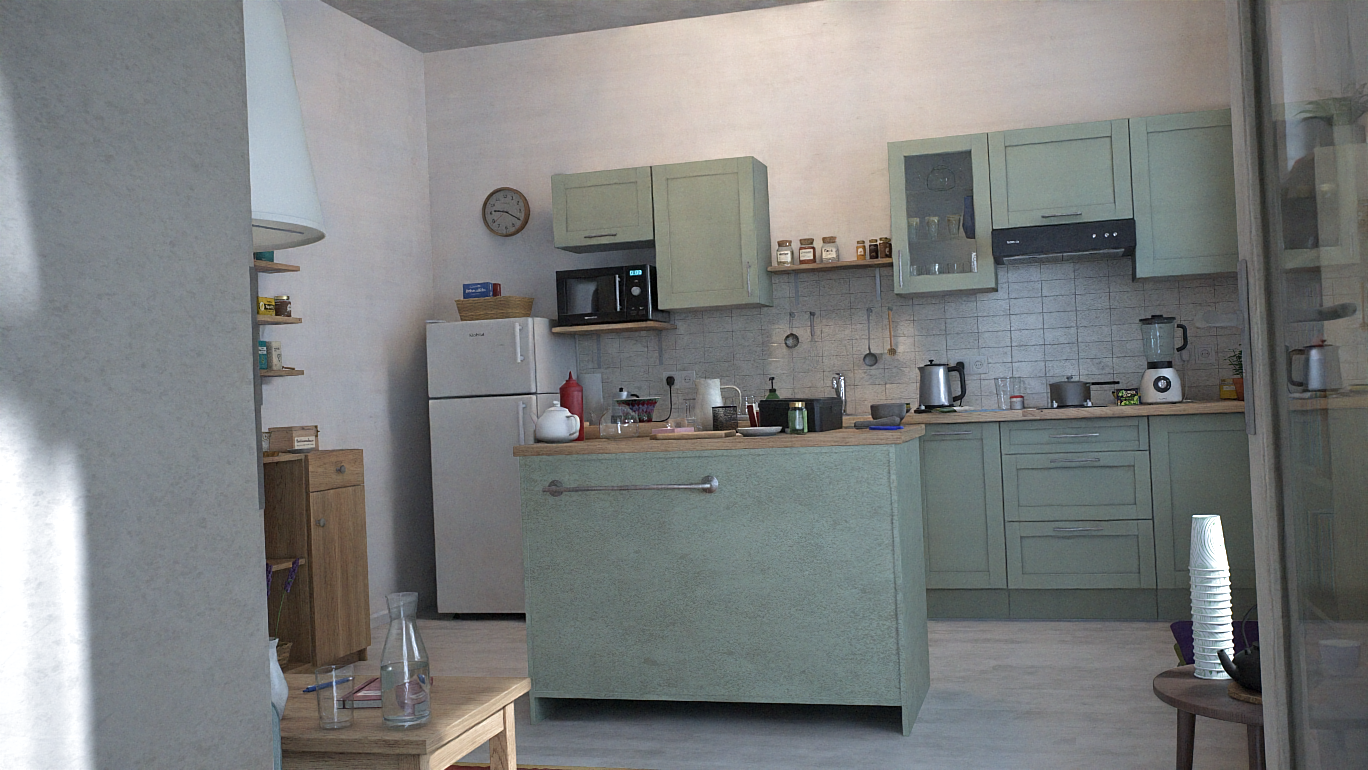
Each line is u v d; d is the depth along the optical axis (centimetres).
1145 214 557.8
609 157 663.3
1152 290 587.9
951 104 614.4
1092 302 595.3
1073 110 598.6
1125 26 592.2
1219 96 580.8
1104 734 372.5
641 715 419.6
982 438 552.6
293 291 564.2
